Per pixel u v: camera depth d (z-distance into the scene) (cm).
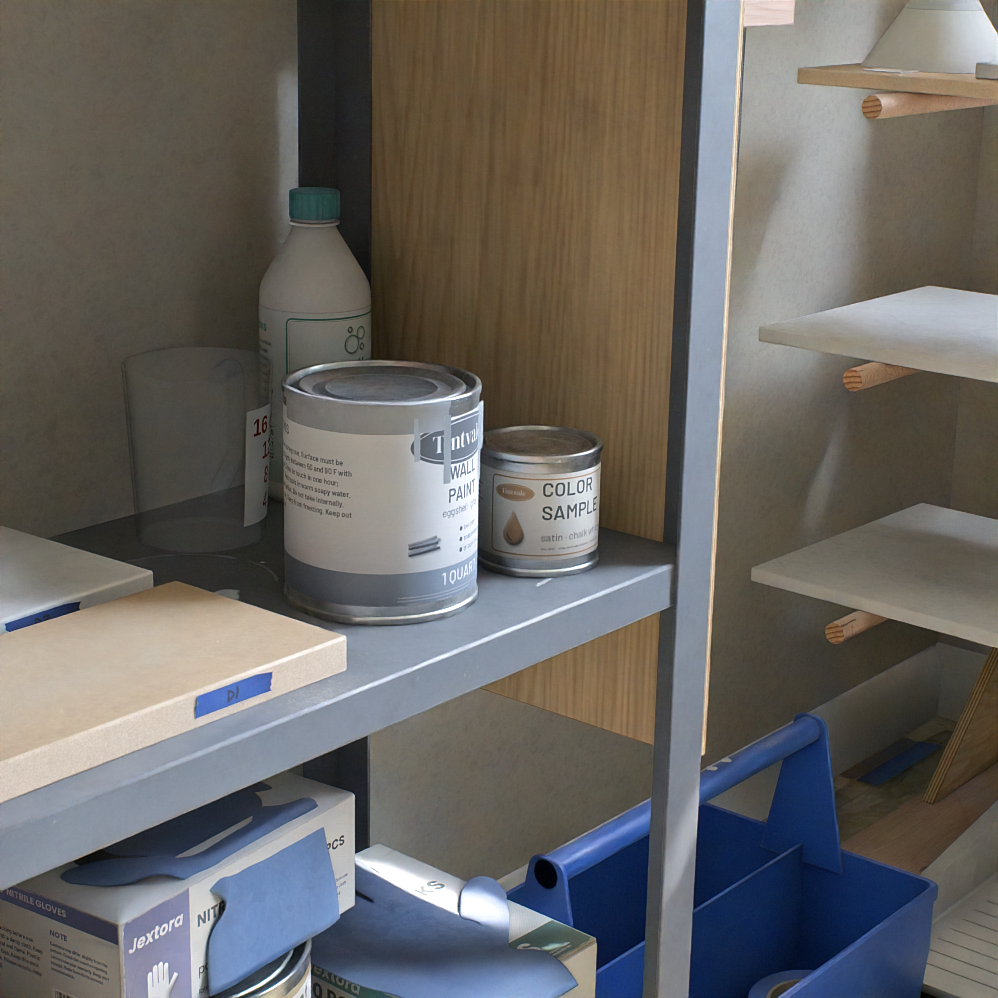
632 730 130.7
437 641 107.5
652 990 133.7
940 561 183.9
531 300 128.7
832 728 211.6
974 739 202.9
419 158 132.3
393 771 158.3
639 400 124.8
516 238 128.5
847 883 167.8
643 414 124.9
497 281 130.2
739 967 165.2
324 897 119.1
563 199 125.4
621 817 147.3
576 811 179.6
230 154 132.4
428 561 109.5
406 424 106.7
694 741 126.4
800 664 206.4
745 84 177.8
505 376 131.4
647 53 119.2
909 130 202.3
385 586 109.0
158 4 125.4
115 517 130.8
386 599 109.3
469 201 130.3
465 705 163.9
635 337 124.0
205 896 110.5
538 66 124.5
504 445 120.0
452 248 132.1
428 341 135.1
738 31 114.8
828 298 196.3
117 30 123.3
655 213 121.2
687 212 119.3
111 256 126.4
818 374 197.7
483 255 130.5
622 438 126.3
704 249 116.5
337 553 108.9
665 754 128.9
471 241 130.9
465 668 107.2
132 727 92.3
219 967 111.9
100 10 122.0
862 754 218.3
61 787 88.9
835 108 190.4
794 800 169.2
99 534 124.4
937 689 229.8
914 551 186.7
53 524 127.0
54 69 120.2
